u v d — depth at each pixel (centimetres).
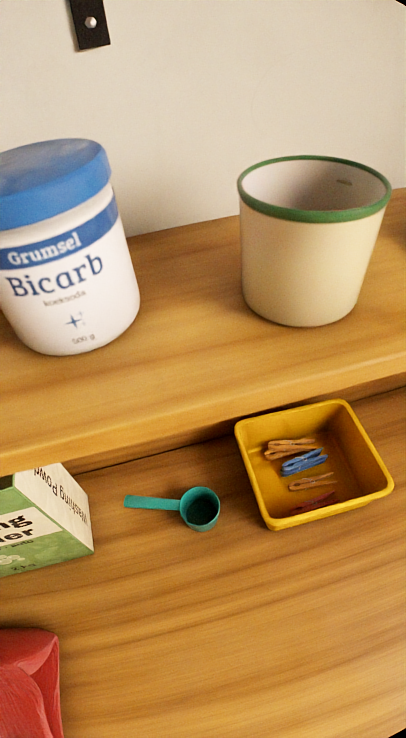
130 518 52.5
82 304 20.4
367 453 48.9
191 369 21.6
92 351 23.5
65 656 40.9
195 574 46.6
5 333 25.6
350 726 33.0
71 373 22.3
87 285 19.9
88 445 19.9
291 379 20.4
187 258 29.8
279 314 22.6
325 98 28.1
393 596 42.0
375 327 22.5
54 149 19.1
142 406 20.1
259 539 48.8
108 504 54.2
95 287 20.3
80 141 19.6
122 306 22.7
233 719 35.3
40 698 33.9
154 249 31.2
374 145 32.1
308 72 26.4
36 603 45.4
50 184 15.6
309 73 26.4
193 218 33.8
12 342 24.9
